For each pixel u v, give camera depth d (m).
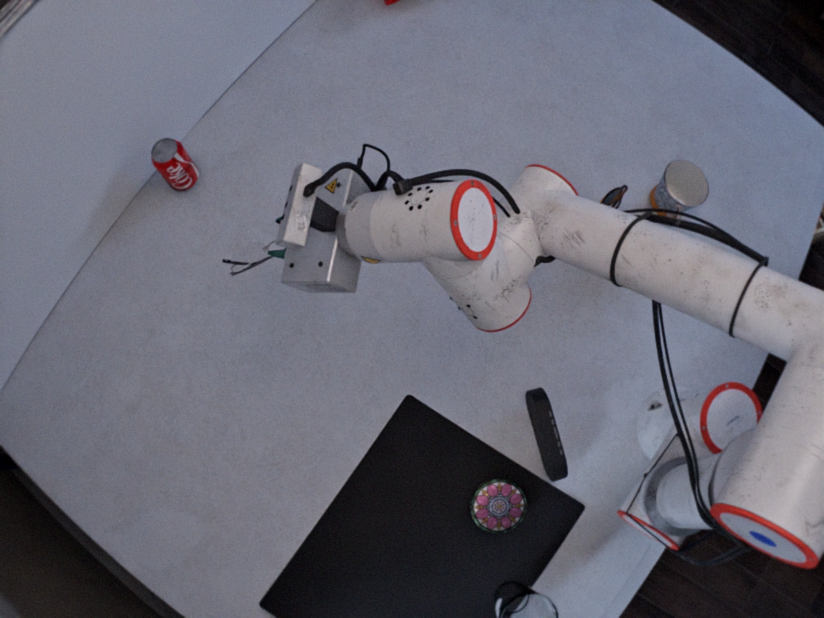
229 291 1.034
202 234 1.057
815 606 1.562
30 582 1.123
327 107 1.117
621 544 0.941
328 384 1.000
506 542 0.939
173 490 0.954
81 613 1.178
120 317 1.021
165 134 1.040
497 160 1.095
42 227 0.870
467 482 0.962
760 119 1.137
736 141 1.120
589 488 0.964
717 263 0.515
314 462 0.971
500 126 1.111
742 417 0.781
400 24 1.166
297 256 0.693
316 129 1.106
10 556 1.150
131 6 0.742
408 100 1.122
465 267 0.601
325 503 0.956
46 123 0.742
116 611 1.313
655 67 1.156
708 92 1.147
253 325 1.021
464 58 1.147
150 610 1.455
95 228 1.015
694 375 1.008
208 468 0.965
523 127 1.112
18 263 0.859
